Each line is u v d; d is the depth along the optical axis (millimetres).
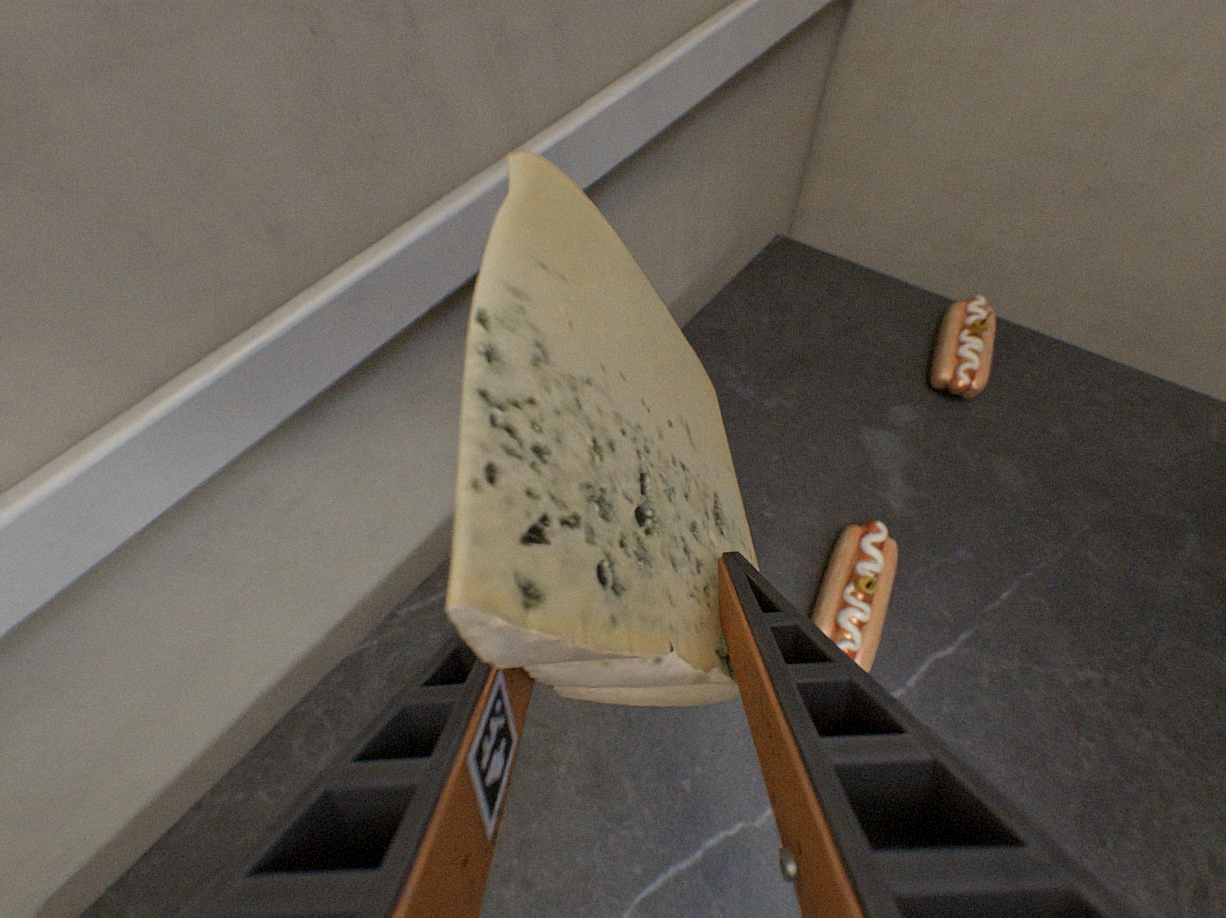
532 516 69
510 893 336
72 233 217
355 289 311
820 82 716
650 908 324
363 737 63
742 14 464
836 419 506
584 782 365
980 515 436
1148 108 542
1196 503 419
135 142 217
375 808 58
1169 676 357
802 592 419
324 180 283
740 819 343
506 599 60
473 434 66
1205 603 379
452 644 81
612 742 377
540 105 368
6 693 298
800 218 927
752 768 357
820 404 518
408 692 71
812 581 423
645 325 133
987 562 414
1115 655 368
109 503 268
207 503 332
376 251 316
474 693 69
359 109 277
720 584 102
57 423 248
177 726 418
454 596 55
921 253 823
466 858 59
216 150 239
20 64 184
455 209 337
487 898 336
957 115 657
